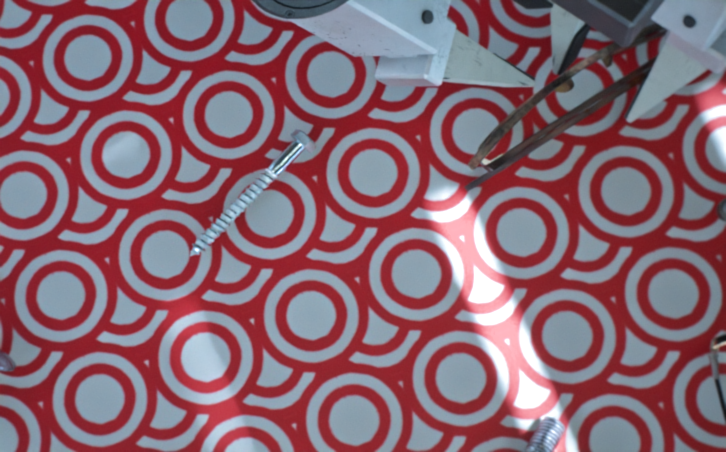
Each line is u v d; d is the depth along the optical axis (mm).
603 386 803
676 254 814
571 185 824
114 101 847
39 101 850
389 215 827
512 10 845
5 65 855
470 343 811
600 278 814
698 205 819
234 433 809
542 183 825
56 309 827
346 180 832
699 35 710
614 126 829
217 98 844
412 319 815
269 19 851
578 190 824
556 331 810
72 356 822
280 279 823
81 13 858
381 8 664
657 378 802
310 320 818
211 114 843
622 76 834
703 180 821
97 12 858
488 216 824
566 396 803
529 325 811
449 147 832
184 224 832
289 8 584
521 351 809
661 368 803
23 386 820
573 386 804
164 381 816
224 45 850
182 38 852
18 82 852
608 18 646
